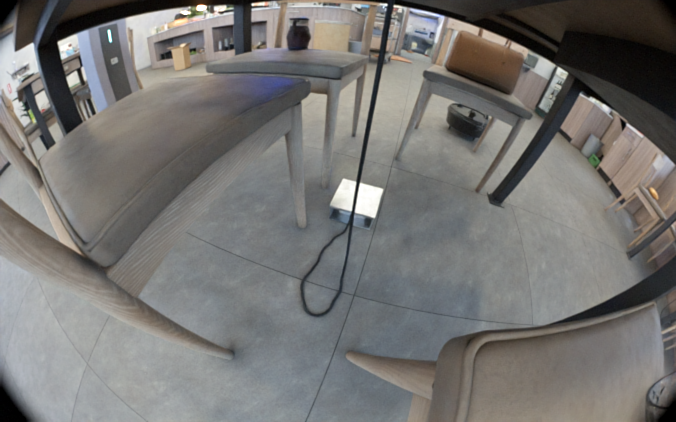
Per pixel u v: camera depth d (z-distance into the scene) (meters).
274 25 2.137
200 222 0.602
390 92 1.716
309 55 0.519
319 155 0.901
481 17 0.296
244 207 0.666
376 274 0.560
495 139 1.360
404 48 7.639
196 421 0.217
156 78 2.130
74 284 0.067
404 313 0.487
